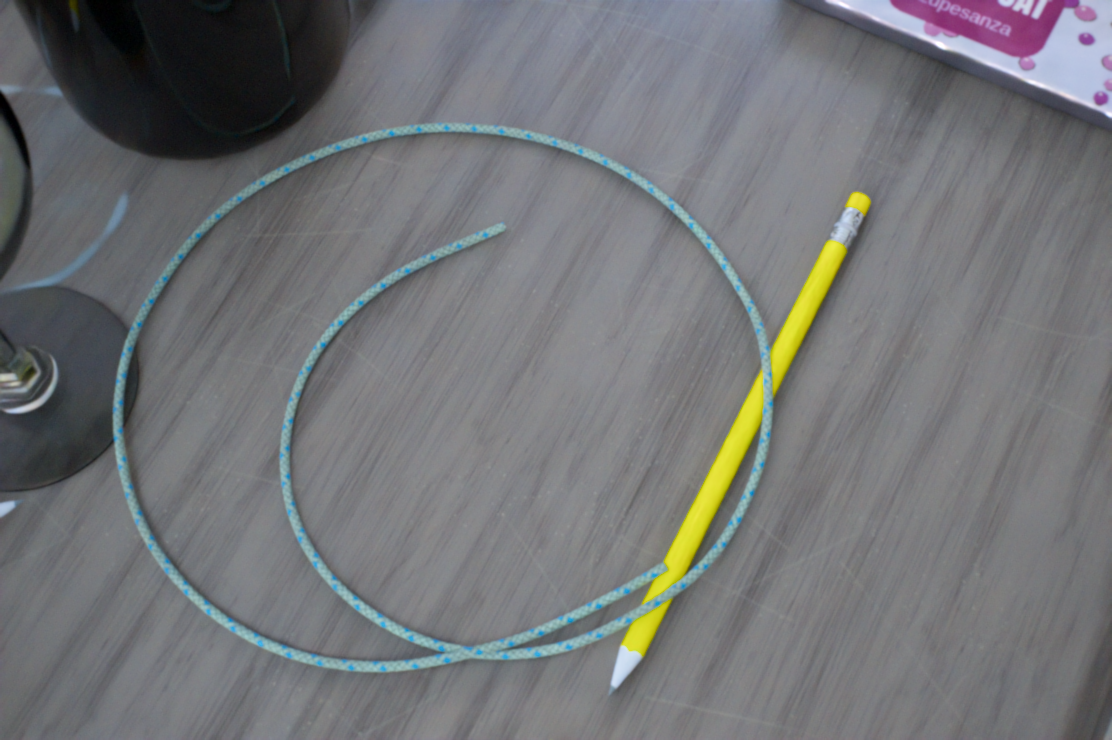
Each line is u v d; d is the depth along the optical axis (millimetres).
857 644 517
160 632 528
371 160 597
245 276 579
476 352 564
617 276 573
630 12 619
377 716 514
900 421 547
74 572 537
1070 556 526
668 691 513
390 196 590
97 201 594
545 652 515
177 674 522
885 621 519
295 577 533
